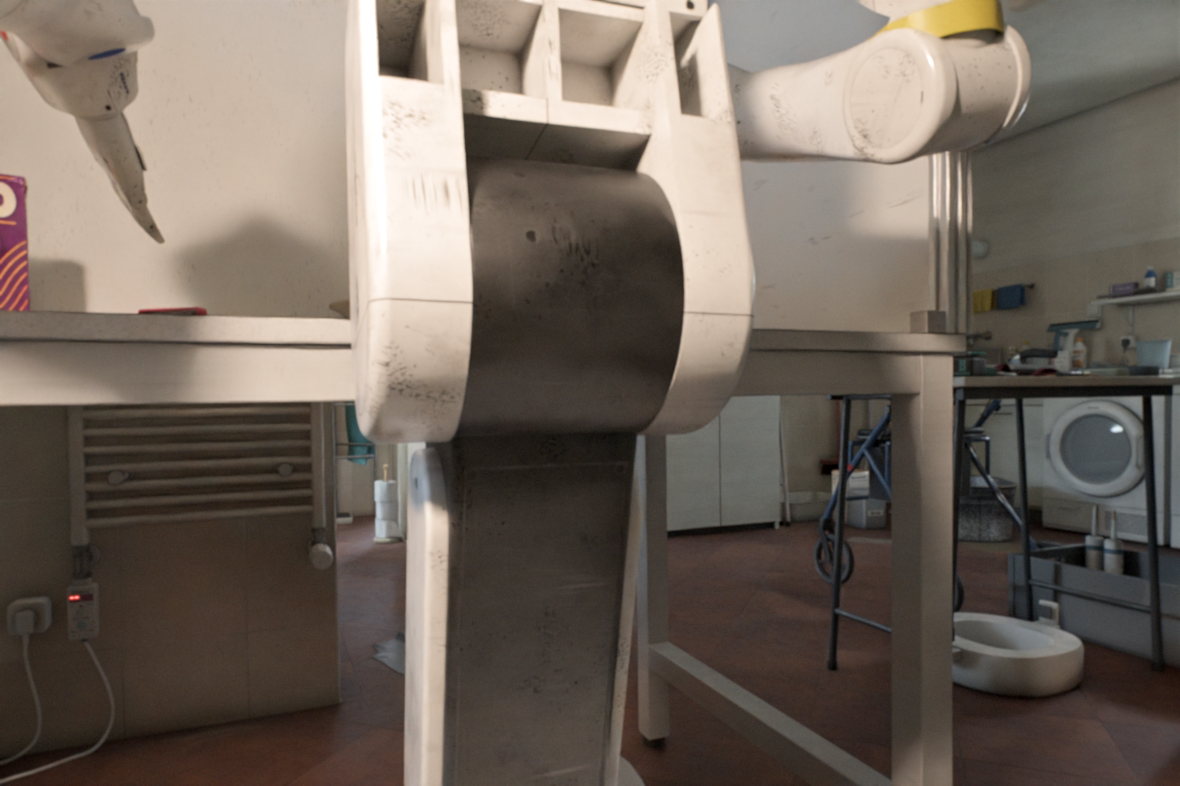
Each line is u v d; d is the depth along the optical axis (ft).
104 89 2.218
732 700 4.210
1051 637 6.472
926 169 3.117
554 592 1.447
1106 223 14.217
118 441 5.441
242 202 4.402
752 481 13.534
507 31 1.377
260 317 2.027
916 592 2.952
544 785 1.560
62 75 2.113
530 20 1.348
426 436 1.274
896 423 3.029
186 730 5.609
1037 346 15.539
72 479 5.097
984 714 5.705
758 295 4.229
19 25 1.574
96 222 4.137
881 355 2.830
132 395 1.948
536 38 1.346
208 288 4.355
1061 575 7.533
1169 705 5.824
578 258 1.182
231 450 5.482
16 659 5.237
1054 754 5.060
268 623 5.853
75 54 1.883
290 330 2.051
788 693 6.157
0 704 5.206
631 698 6.097
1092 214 14.452
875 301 3.407
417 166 1.121
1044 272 15.363
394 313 1.090
